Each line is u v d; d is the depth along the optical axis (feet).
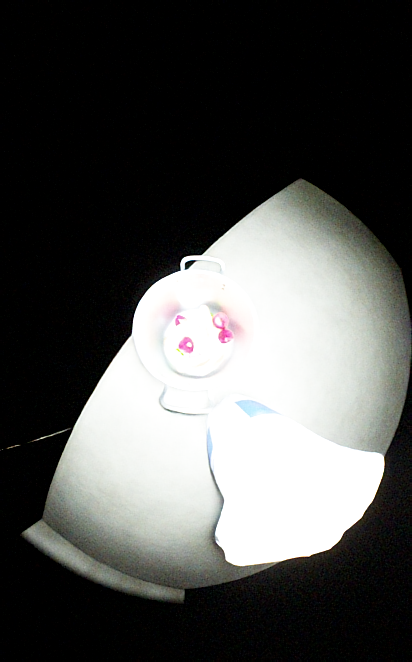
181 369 1.895
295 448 0.549
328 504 0.330
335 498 0.339
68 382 1.373
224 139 0.712
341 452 0.392
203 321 1.976
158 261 1.698
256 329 1.282
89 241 0.790
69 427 1.718
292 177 3.271
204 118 0.363
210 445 1.098
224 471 0.628
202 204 1.516
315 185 4.110
